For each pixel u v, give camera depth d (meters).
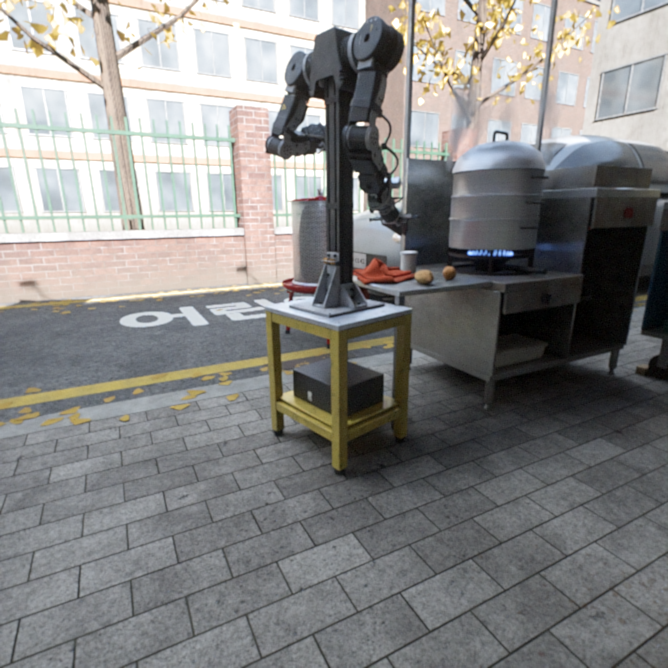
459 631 0.815
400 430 1.460
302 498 1.201
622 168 1.716
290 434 1.551
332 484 1.261
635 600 0.876
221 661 0.765
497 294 1.570
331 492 1.225
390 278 1.529
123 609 0.868
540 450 1.429
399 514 1.133
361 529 1.080
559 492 1.215
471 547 1.019
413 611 0.857
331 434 1.285
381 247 3.192
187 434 1.558
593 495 1.200
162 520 1.120
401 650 0.780
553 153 3.602
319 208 2.385
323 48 1.166
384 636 0.807
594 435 1.521
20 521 1.122
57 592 0.909
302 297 4.088
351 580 0.931
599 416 1.662
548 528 1.077
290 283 2.788
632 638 0.798
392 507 1.160
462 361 1.782
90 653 0.781
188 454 1.428
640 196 1.766
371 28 1.052
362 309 1.330
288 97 1.312
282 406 1.467
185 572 0.956
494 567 0.961
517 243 1.676
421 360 2.314
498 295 1.567
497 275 1.706
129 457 1.414
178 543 1.041
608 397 1.830
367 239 3.406
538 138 2.265
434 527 1.085
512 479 1.276
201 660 0.767
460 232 1.753
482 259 1.796
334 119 1.222
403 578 0.934
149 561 0.987
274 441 1.504
